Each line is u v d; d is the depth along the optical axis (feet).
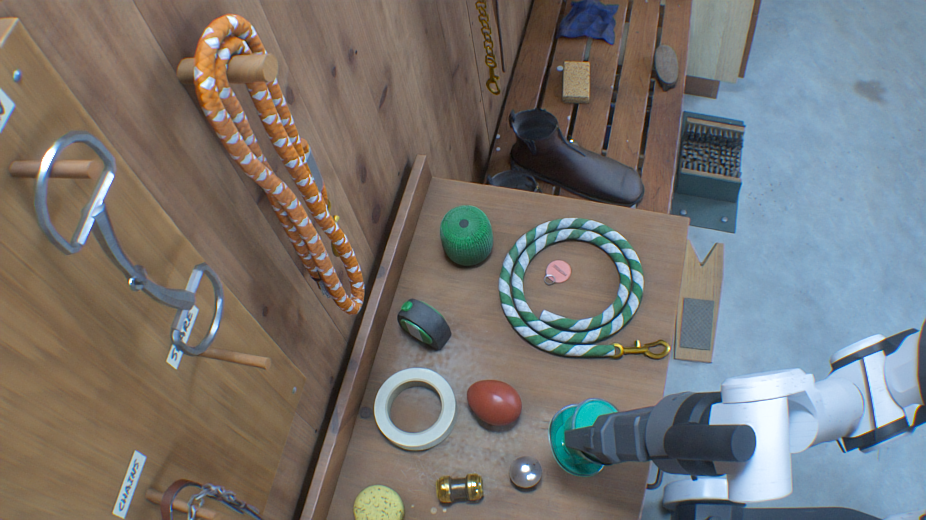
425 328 3.580
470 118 5.176
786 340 6.454
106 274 1.729
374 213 3.694
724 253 6.904
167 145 1.988
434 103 4.312
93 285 1.686
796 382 2.364
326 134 2.997
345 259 2.825
